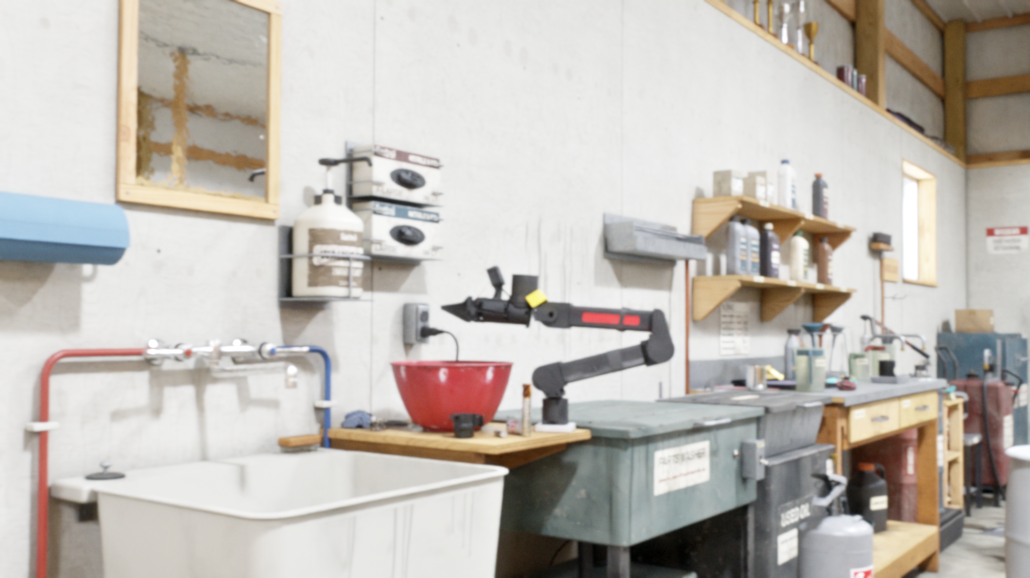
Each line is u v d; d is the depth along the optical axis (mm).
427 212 2424
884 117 6046
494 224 2776
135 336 1854
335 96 2282
